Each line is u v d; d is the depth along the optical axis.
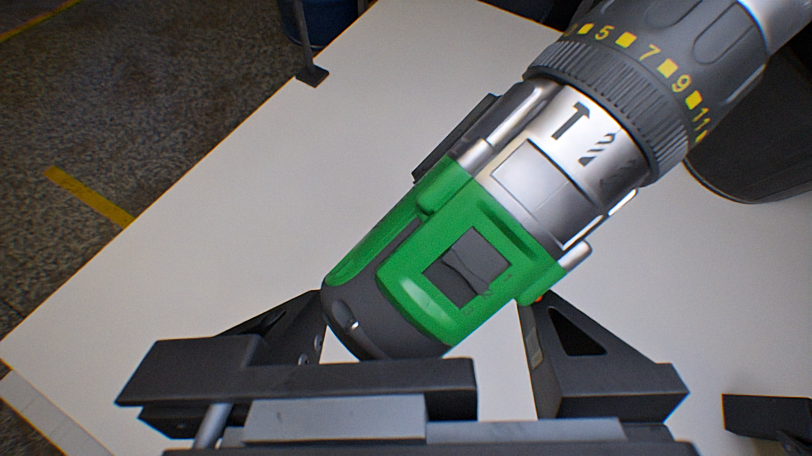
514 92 0.104
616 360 0.093
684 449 0.056
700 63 0.082
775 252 0.650
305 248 0.590
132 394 0.078
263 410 0.073
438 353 0.112
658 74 0.083
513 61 0.872
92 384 0.473
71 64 1.846
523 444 0.060
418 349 0.107
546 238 0.092
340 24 1.922
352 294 0.110
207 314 0.528
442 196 0.098
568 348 0.112
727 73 0.083
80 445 0.442
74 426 0.452
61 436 0.446
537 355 0.107
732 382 0.531
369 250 0.114
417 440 0.066
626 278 0.603
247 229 0.600
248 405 0.082
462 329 0.102
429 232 0.097
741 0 0.081
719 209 0.690
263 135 0.703
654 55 0.083
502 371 0.516
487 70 0.848
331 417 0.070
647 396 0.086
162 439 0.449
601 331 0.101
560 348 0.098
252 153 0.679
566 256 0.099
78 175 1.522
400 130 0.734
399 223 0.110
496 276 0.098
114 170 1.547
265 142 0.695
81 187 1.494
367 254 0.113
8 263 1.317
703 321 0.575
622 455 0.056
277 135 0.705
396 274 0.100
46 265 1.323
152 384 0.079
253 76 1.894
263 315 0.113
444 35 0.905
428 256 0.098
